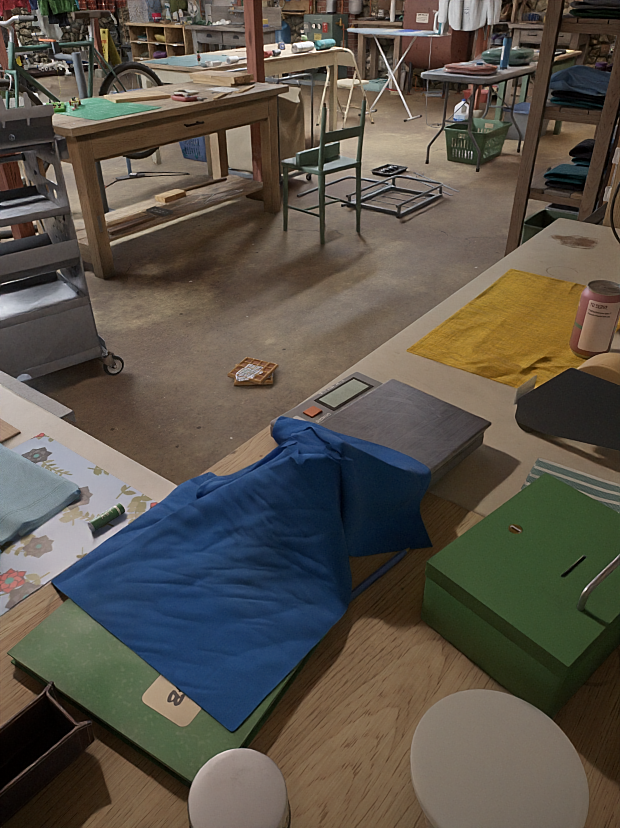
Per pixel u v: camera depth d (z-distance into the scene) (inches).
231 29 316.84
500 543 24.93
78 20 468.47
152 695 22.78
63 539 32.60
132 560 27.94
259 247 161.35
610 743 21.84
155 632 24.89
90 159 132.36
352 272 147.50
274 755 21.62
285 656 23.97
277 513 27.39
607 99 113.61
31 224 140.22
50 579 30.46
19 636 25.59
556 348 44.32
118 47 477.24
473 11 252.63
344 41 379.58
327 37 371.69
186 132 149.42
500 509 26.48
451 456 32.07
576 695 23.29
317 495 26.88
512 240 135.88
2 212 94.13
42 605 26.83
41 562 31.34
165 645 24.41
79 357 104.50
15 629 25.87
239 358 115.36
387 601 26.83
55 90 378.46
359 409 35.38
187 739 21.46
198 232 171.02
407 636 25.42
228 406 102.71
